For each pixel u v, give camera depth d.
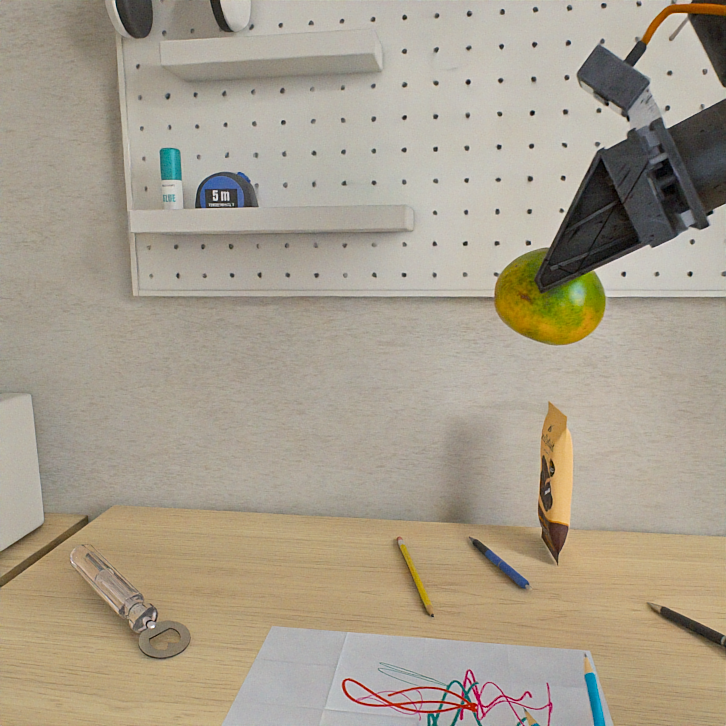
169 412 0.915
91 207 0.879
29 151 0.879
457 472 0.868
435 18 0.774
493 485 0.863
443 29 0.750
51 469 0.960
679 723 0.483
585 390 0.824
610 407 0.823
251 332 0.876
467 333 0.833
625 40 0.724
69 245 0.894
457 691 0.521
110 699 0.515
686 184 0.381
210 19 0.787
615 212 0.407
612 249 0.413
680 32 0.715
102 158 0.865
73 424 0.941
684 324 0.792
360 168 0.792
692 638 0.589
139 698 0.516
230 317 0.877
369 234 0.804
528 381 0.832
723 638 0.570
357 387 0.868
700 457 0.817
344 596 0.668
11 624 0.621
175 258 0.847
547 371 0.827
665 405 0.812
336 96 0.781
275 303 0.864
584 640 0.588
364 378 0.864
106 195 0.873
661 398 0.811
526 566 0.728
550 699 0.510
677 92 0.725
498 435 0.851
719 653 0.566
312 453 0.894
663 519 0.837
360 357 0.860
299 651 0.576
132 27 0.749
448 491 0.874
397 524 0.844
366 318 0.850
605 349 0.811
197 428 0.913
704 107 0.726
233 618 0.629
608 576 0.704
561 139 0.752
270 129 0.800
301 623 0.620
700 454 0.816
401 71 0.765
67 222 0.888
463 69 0.755
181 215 0.733
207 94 0.804
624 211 0.398
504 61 0.747
